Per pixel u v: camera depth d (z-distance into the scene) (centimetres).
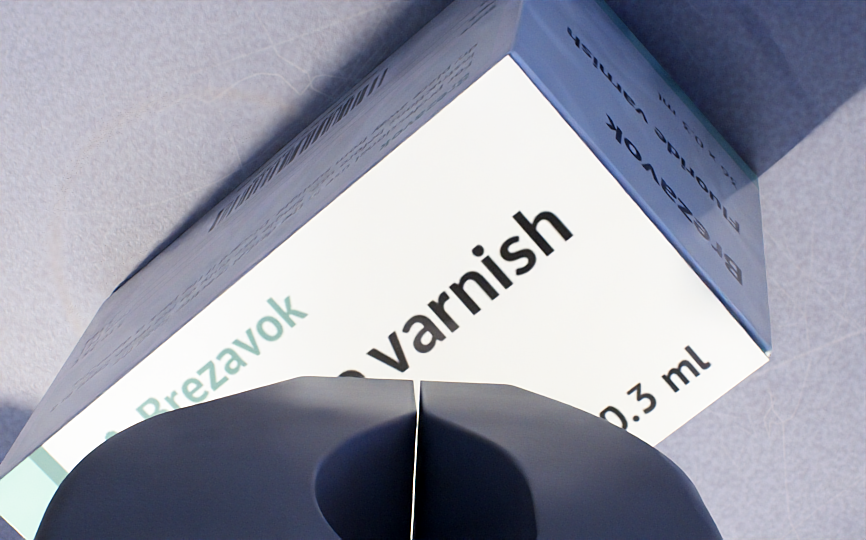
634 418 29.0
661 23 34.6
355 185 28.1
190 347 29.3
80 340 35.7
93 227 37.1
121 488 18.4
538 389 28.9
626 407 28.9
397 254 28.4
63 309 37.8
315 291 28.8
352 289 28.7
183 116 36.1
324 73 35.5
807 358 36.8
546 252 28.2
